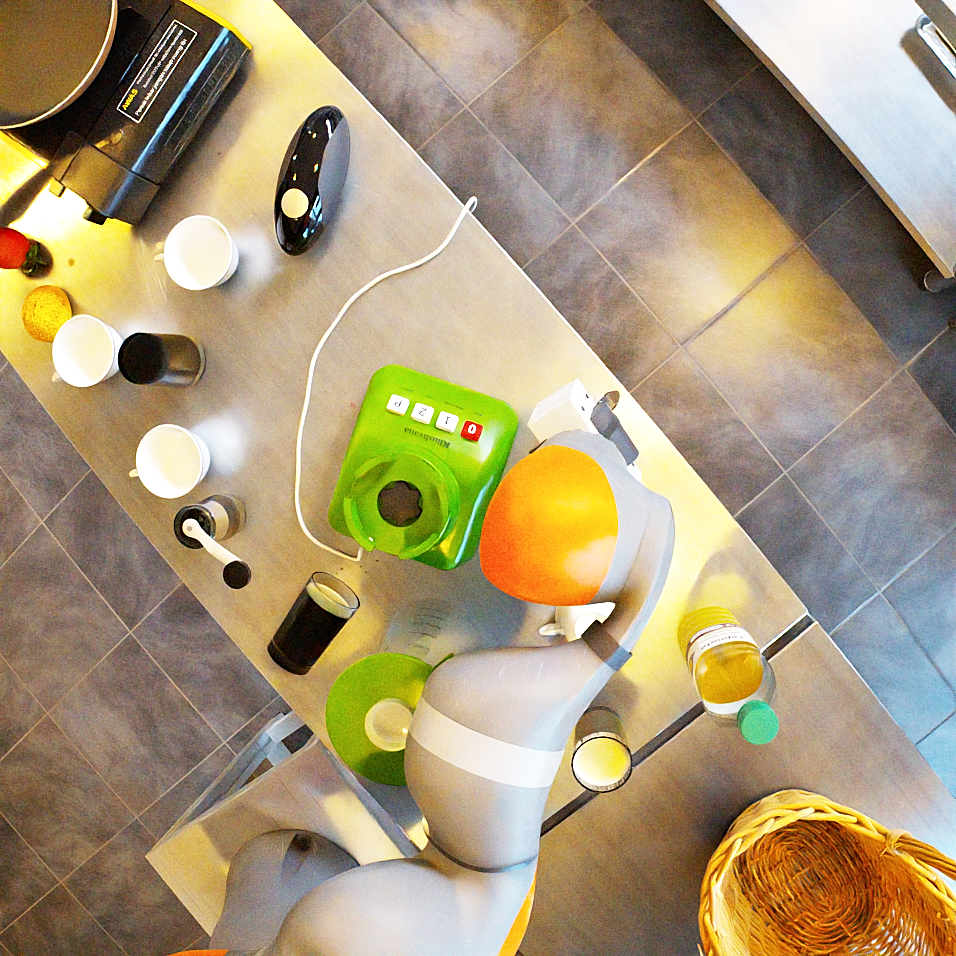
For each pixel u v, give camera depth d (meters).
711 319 1.793
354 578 1.098
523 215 1.809
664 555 0.712
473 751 0.695
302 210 0.990
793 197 1.748
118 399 1.106
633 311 1.807
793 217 1.752
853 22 1.509
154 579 1.977
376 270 1.055
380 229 1.049
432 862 0.770
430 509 0.959
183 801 2.032
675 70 1.744
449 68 1.790
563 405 0.871
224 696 1.990
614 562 0.705
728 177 1.757
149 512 1.117
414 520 0.972
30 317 1.070
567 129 1.780
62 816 2.077
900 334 1.754
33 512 1.993
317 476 1.089
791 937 1.083
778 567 1.832
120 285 1.090
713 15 1.722
